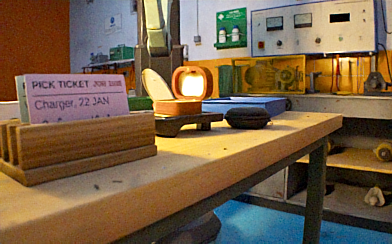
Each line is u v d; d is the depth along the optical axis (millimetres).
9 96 4218
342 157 2004
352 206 1890
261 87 2347
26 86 230
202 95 485
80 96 268
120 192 204
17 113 418
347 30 2096
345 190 2205
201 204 333
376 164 1777
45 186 212
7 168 232
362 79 2236
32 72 4474
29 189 204
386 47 2093
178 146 362
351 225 1828
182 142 388
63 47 4857
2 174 240
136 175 242
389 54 2080
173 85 526
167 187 239
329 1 2150
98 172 251
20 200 182
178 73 518
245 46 2870
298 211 2064
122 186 214
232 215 2117
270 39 2506
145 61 1531
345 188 2250
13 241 145
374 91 1770
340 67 2337
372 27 1978
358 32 2047
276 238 1750
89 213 183
